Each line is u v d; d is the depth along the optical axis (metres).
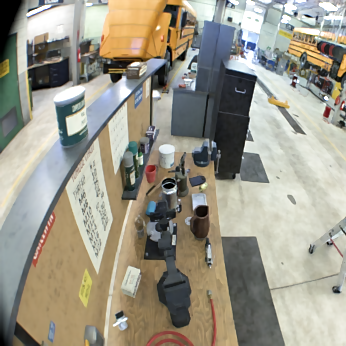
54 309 0.241
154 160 1.617
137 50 3.767
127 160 0.876
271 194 3.442
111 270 0.729
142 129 1.290
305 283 2.373
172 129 3.627
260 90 9.104
